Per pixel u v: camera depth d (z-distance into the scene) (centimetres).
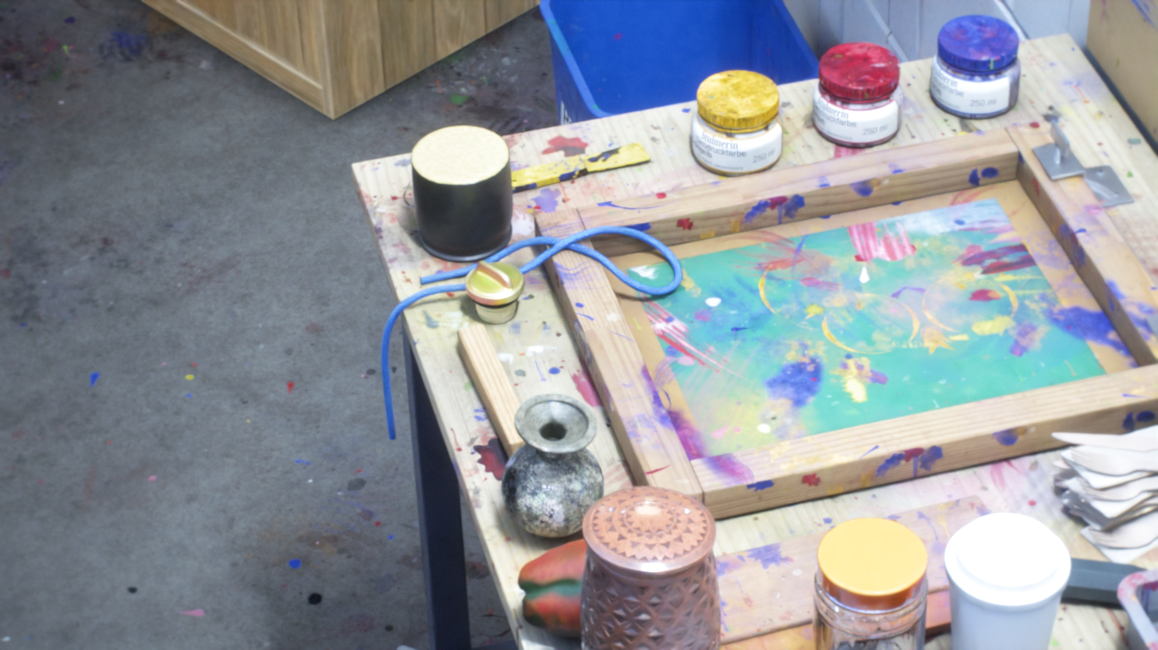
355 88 432.4
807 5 387.2
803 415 250.6
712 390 253.5
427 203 265.4
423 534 306.1
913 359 255.9
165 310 399.5
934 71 283.7
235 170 423.7
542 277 266.8
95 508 369.5
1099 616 231.9
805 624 229.8
